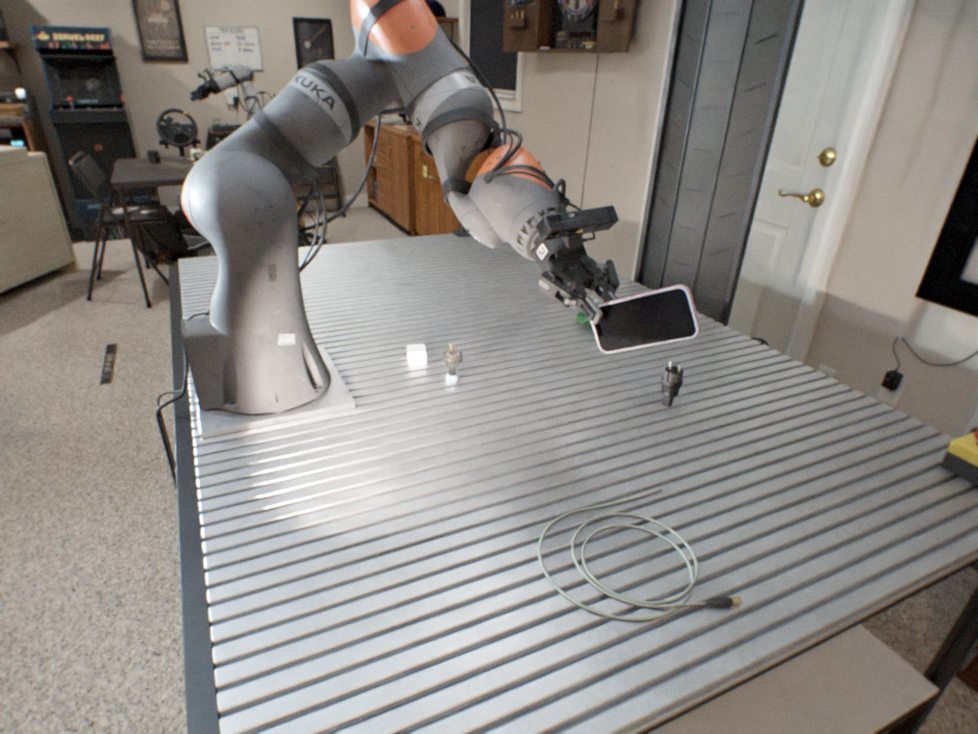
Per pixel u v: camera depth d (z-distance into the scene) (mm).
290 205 996
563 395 1227
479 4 4044
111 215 3345
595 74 3011
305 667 663
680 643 717
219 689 644
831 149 2005
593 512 905
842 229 2009
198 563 798
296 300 1093
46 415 2411
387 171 5054
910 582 795
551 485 961
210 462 994
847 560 828
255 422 1081
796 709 1138
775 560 825
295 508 896
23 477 2058
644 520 897
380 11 969
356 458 1012
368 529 861
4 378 2673
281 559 805
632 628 720
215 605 745
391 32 977
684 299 789
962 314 1743
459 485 959
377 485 950
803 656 1242
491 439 1073
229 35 4809
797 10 1420
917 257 1826
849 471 1013
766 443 1083
